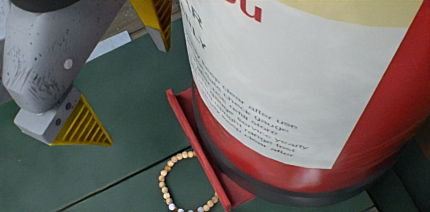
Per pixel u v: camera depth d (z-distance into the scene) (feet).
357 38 0.614
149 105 2.009
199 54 0.932
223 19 0.721
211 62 0.890
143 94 2.024
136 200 1.907
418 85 0.746
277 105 0.848
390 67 0.676
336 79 0.715
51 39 1.039
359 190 1.305
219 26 0.750
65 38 1.068
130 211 1.896
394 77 0.705
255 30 0.684
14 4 1.028
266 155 1.083
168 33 1.446
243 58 0.774
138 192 1.915
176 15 5.430
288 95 0.801
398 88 0.739
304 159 1.035
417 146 1.859
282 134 0.949
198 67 0.997
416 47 0.631
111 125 1.994
